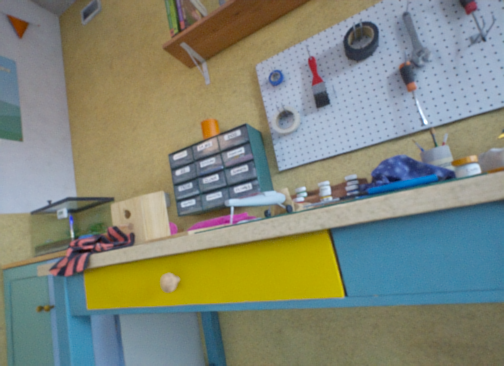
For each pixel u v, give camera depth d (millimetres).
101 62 1645
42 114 1642
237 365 1098
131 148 1474
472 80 760
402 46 848
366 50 842
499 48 735
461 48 776
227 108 1183
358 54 861
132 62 1505
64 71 1843
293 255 369
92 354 638
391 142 870
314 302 354
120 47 1563
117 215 708
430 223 298
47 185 1565
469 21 770
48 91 1713
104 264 523
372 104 881
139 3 1501
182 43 1107
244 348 1086
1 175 1377
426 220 300
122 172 1500
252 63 1133
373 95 881
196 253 449
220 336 1094
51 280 1041
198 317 1203
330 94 948
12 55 1572
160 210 756
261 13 1037
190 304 450
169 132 1343
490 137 753
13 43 1594
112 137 1558
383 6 880
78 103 1743
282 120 1031
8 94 1498
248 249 403
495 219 272
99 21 1676
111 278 550
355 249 334
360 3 937
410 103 830
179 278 464
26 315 1130
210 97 1231
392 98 854
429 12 818
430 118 803
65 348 608
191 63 1254
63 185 1649
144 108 1440
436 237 295
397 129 843
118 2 1593
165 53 1384
